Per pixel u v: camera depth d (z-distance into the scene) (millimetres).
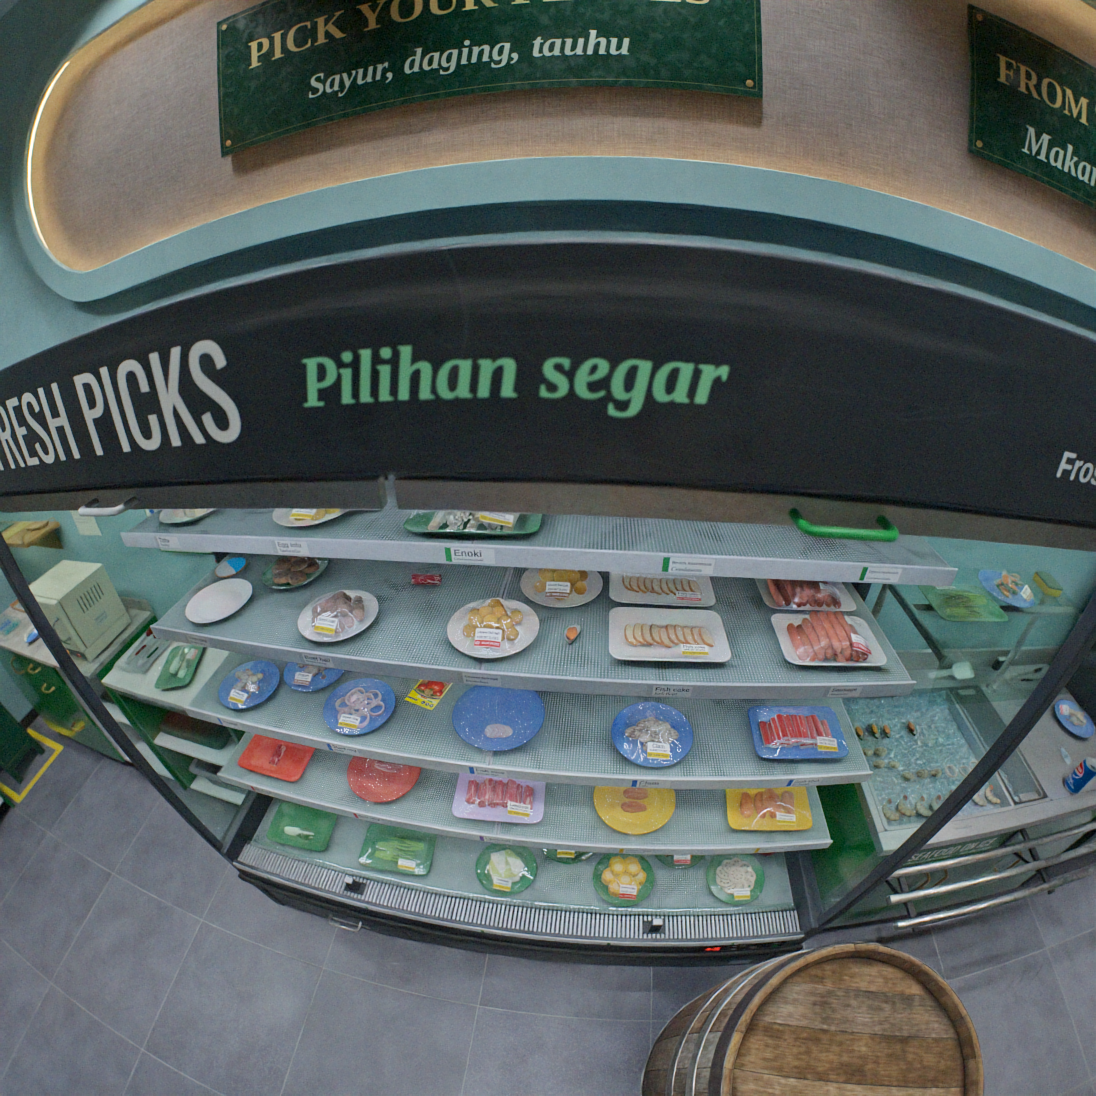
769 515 423
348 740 1044
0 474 467
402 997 1241
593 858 1331
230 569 1187
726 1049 562
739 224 855
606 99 738
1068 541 377
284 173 858
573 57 674
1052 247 677
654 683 847
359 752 1028
